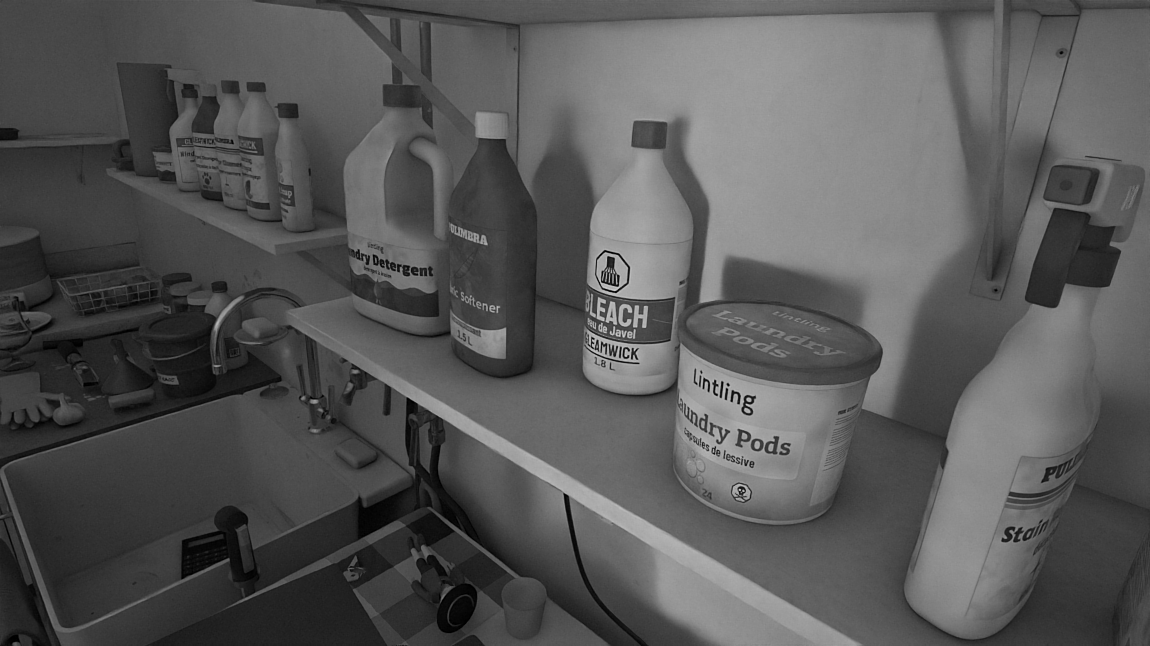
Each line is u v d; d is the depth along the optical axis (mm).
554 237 865
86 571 1386
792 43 591
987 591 337
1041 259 292
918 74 526
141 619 949
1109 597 389
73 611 1283
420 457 1260
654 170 575
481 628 863
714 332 456
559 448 528
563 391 626
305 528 1127
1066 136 468
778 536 434
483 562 982
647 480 490
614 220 571
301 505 1421
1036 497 317
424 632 851
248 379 1645
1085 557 425
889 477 508
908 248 562
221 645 810
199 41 1573
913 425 593
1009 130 492
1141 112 436
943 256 544
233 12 1401
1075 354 314
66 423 1378
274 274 1564
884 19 534
